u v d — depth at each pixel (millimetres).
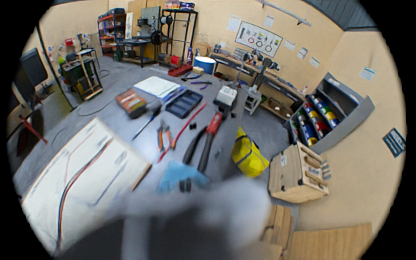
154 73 2658
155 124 479
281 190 983
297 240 703
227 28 2007
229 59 1970
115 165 300
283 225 847
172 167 343
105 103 1570
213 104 683
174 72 877
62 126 969
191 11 1676
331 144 995
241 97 847
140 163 336
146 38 2600
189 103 607
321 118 1325
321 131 1106
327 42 1099
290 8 1060
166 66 3143
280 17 1323
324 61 1421
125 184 275
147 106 462
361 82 554
